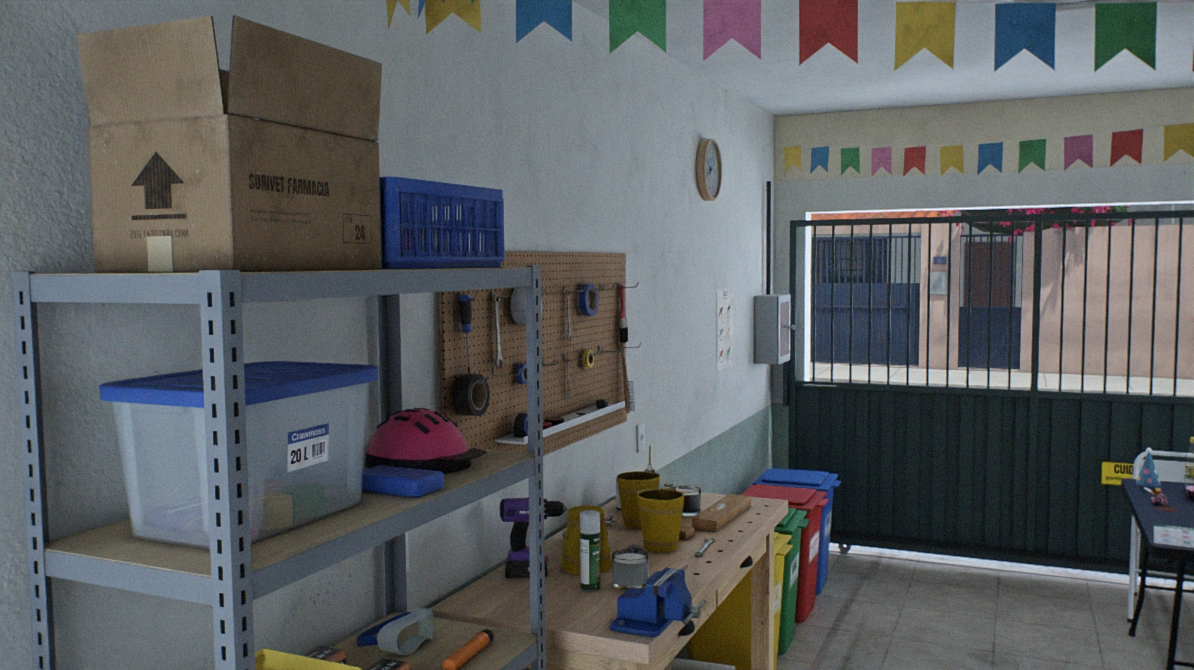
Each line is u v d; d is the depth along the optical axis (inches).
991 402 217.95
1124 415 207.33
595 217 138.59
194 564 55.27
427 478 71.30
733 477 209.48
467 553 108.23
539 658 86.67
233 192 55.22
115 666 66.03
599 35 138.42
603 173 140.87
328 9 84.62
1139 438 206.91
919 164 193.28
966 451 220.88
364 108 66.35
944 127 220.77
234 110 55.14
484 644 83.97
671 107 167.31
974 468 220.90
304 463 62.57
